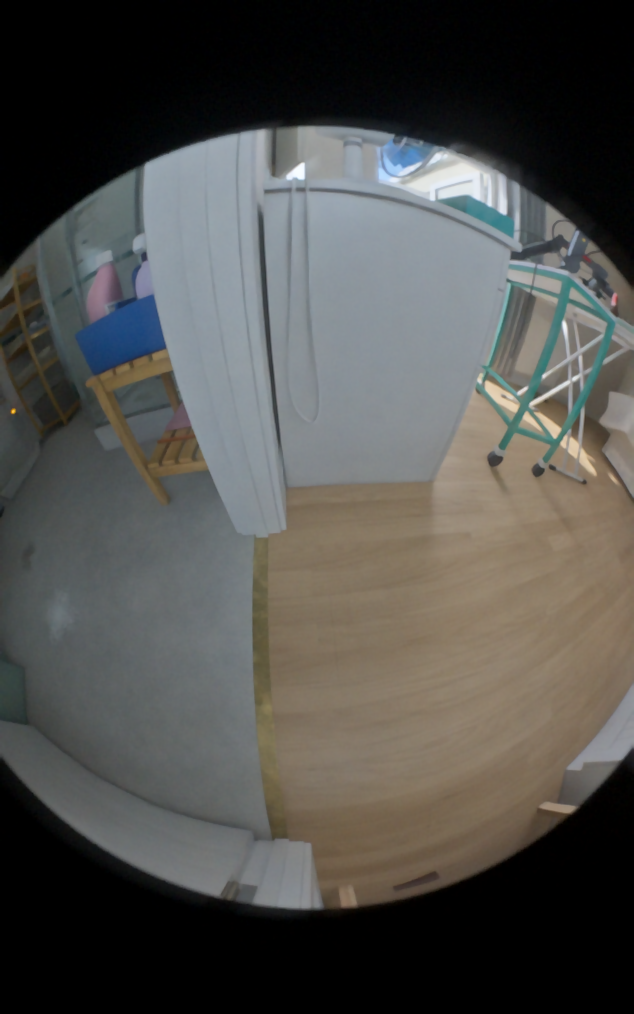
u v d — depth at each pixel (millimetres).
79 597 489
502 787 191
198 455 555
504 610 488
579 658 350
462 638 462
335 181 97
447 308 304
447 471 767
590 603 443
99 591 509
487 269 205
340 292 298
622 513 677
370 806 242
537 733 262
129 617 480
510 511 672
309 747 343
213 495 702
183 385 291
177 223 91
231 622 497
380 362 418
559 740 212
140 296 221
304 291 295
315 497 695
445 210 114
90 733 264
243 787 273
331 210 158
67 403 1129
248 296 204
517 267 299
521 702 336
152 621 482
